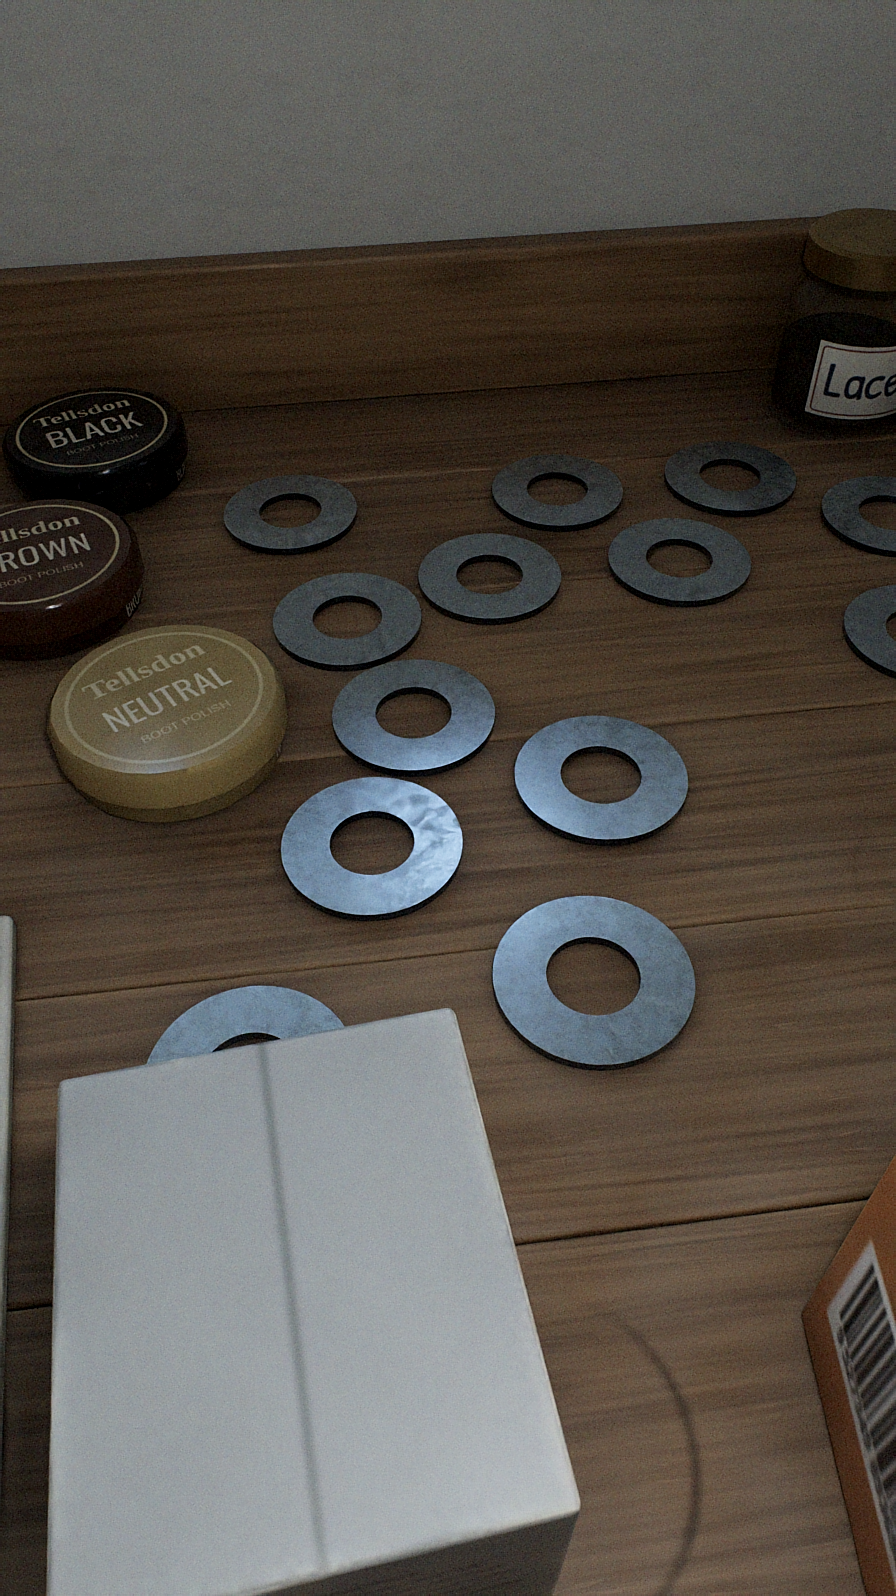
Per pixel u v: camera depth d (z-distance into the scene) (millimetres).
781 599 464
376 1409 149
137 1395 151
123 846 378
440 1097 180
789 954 344
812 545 490
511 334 566
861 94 525
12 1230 290
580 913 351
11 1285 280
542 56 499
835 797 389
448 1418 148
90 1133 176
